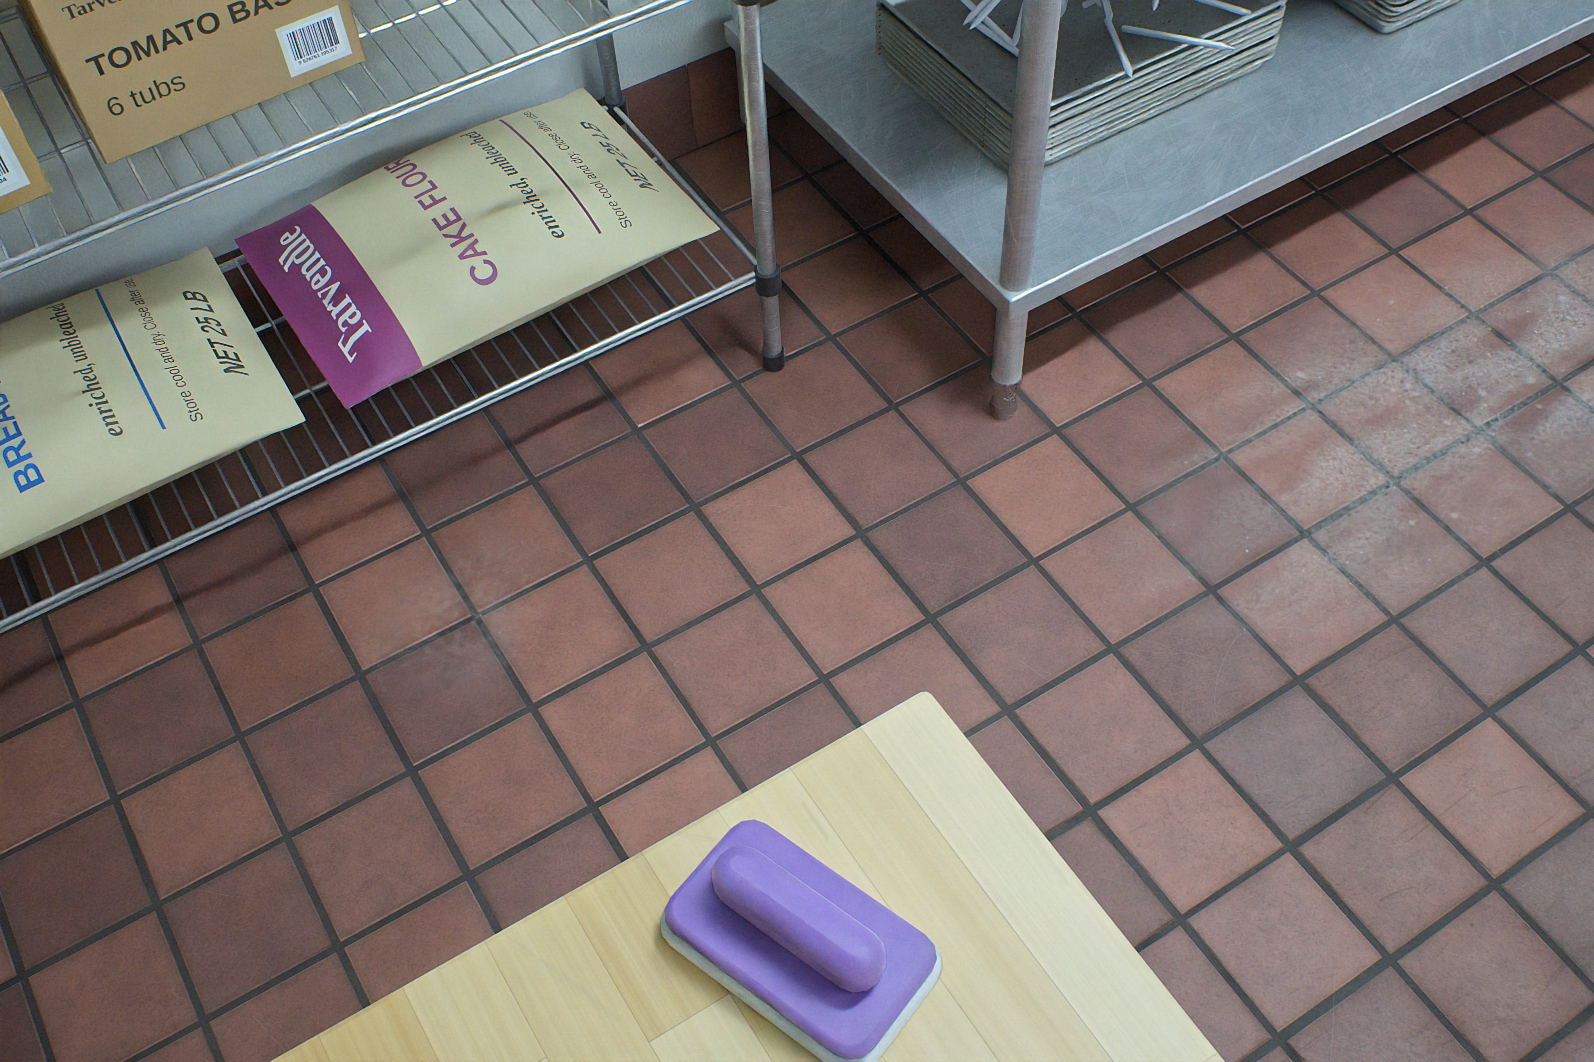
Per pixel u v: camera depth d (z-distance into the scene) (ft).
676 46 7.607
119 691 6.198
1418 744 5.851
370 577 6.495
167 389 5.901
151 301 6.218
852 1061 2.229
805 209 7.771
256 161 4.989
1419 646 6.118
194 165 6.621
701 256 7.590
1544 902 5.453
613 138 6.945
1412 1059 5.140
